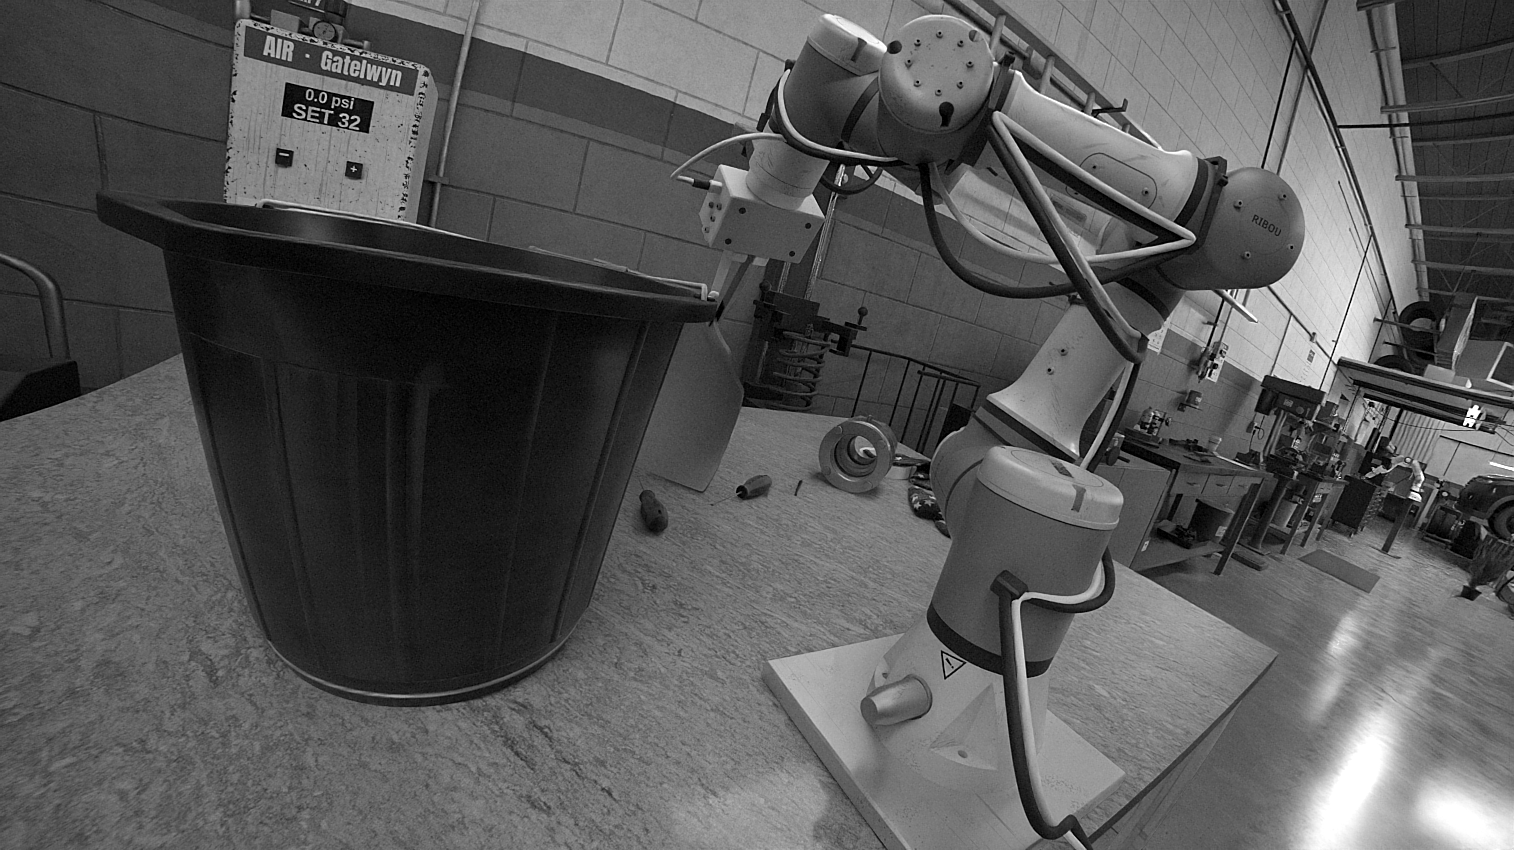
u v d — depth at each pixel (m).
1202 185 0.278
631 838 0.253
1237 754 1.710
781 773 0.321
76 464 0.372
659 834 0.260
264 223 0.294
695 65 1.394
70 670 0.226
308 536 0.220
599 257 1.458
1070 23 1.984
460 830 0.228
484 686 0.305
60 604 0.256
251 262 0.149
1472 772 1.846
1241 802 1.467
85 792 0.185
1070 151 0.290
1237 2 2.535
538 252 0.458
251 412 0.196
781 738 0.349
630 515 0.603
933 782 0.319
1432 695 2.489
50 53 0.783
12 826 0.173
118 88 0.826
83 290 0.888
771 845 0.270
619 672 0.369
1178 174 0.282
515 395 0.234
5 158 0.796
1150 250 0.285
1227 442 4.475
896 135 0.325
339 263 0.163
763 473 0.854
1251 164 3.155
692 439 0.733
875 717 0.309
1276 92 3.074
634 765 0.298
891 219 1.892
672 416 0.727
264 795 0.205
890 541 0.721
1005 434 0.411
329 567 0.228
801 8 1.469
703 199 1.545
